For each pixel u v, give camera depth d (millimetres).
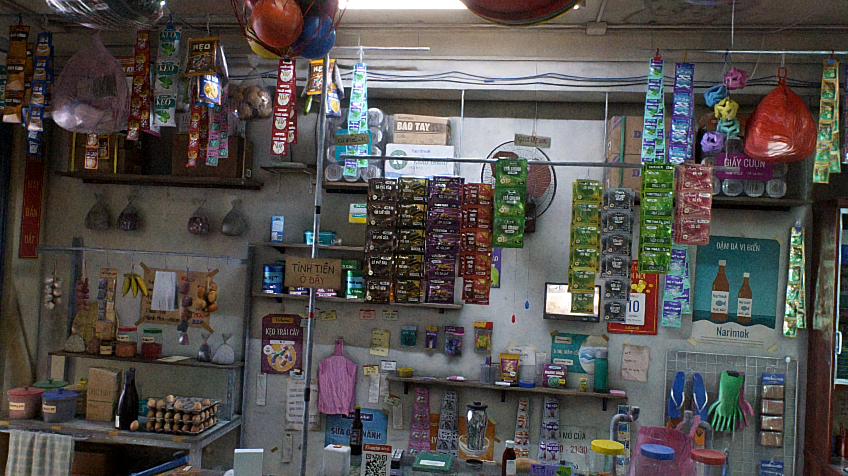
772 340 3432
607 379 3473
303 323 3790
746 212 3471
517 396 3609
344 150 3566
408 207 2358
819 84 3195
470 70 3451
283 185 3838
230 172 3646
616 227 2257
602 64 3356
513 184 2298
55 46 3753
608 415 3538
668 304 3478
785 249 3438
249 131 3878
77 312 3970
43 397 3418
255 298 3840
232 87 3690
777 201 3221
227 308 3862
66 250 3915
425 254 2347
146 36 2892
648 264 2222
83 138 3773
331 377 3713
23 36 2963
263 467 3801
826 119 3006
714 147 3038
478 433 2621
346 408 3694
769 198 3227
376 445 2354
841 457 3264
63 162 4043
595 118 3597
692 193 2211
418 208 2358
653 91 3123
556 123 3626
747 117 3286
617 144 3351
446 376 3668
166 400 3482
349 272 3637
